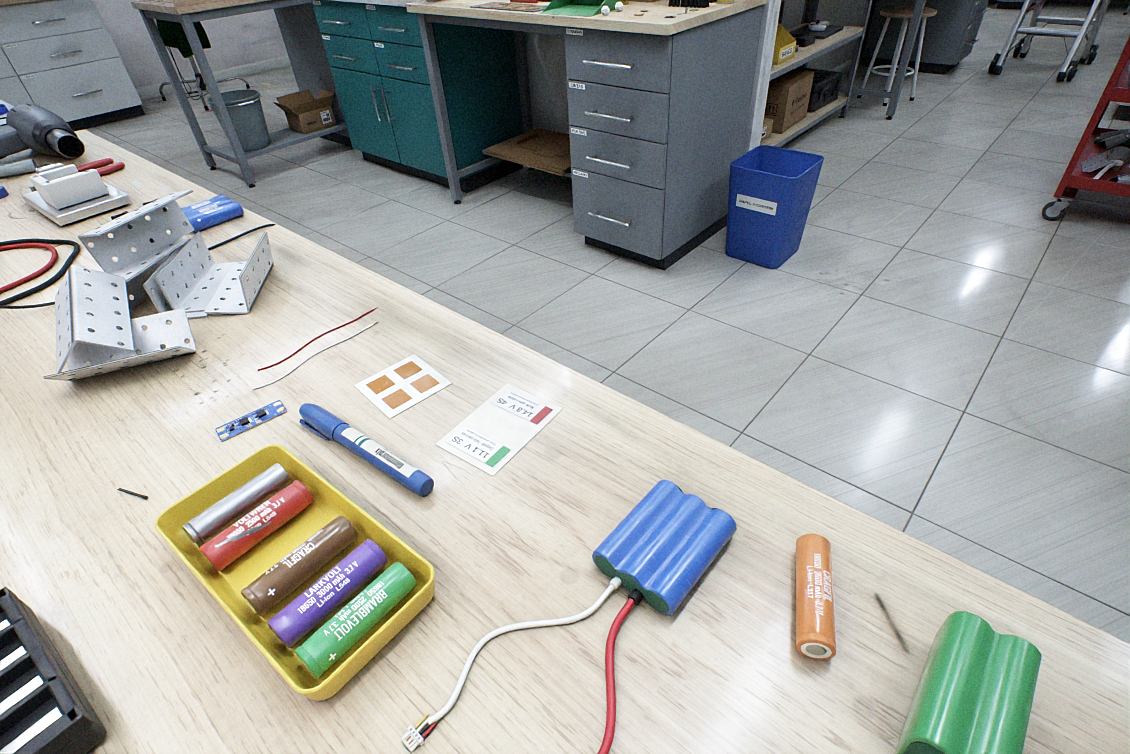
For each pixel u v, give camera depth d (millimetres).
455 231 2788
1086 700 278
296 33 3566
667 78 1905
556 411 451
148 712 296
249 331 561
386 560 343
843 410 1723
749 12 2120
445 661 308
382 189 3247
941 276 2257
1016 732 237
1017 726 239
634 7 2070
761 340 2004
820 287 2242
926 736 238
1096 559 1316
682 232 2370
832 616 300
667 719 281
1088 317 2006
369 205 3084
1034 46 4949
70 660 319
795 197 2168
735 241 2398
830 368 1872
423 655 311
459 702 292
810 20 3698
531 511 380
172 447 444
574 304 2241
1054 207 2518
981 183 2890
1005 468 1527
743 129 2428
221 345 545
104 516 396
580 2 2160
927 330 1999
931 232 2531
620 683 295
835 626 312
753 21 2164
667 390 1832
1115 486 1465
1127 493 1447
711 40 2006
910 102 3949
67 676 297
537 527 370
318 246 694
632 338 2052
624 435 428
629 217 2304
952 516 1423
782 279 2301
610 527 367
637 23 1846
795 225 2304
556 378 483
